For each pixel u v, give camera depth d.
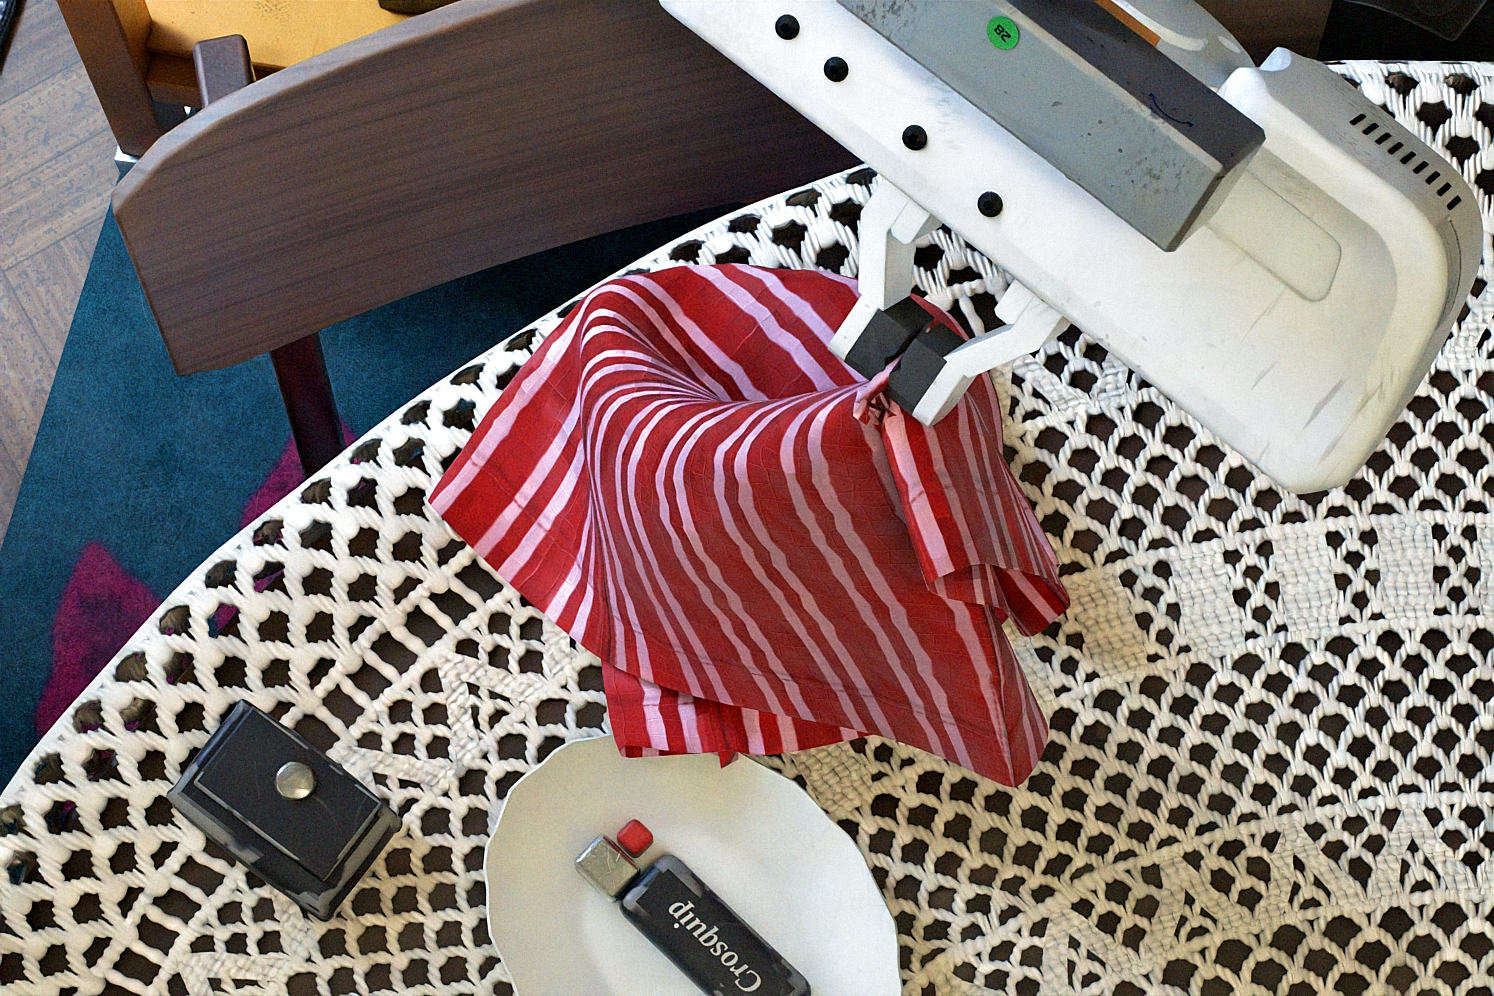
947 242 1.049
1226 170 0.668
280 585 1.030
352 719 1.020
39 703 1.785
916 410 0.781
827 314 1.023
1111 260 0.742
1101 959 1.003
